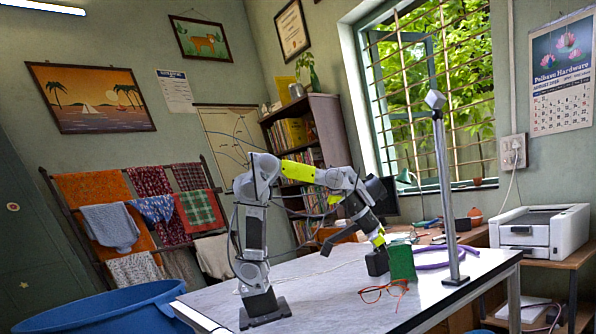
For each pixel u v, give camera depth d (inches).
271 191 31.18
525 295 79.77
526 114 65.28
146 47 95.88
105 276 97.66
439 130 29.11
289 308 34.56
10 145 68.81
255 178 29.46
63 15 83.47
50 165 86.15
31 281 74.14
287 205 125.26
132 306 52.60
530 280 79.16
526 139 66.33
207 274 114.48
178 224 101.85
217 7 106.60
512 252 42.72
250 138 120.16
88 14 86.55
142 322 54.32
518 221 61.44
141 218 94.89
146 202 90.96
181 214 97.30
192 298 45.89
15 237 71.38
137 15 93.36
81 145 89.65
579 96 58.03
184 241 103.64
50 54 83.01
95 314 66.05
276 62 111.81
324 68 97.67
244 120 117.74
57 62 84.07
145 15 94.57
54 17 82.46
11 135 80.66
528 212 68.51
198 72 105.85
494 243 62.97
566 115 60.49
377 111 100.15
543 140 65.06
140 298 70.30
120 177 90.08
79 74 86.93
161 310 56.15
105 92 91.03
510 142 67.79
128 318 52.72
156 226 97.64
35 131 83.34
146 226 96.20
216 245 105.47
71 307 62.79
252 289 32.79
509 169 70.38
